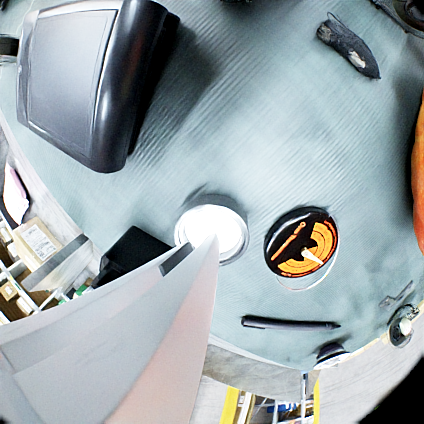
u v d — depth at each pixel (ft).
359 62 0.181
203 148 0.374
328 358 0.383
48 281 0.474
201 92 0.337
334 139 0.284
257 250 0.415
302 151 0.316
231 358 1.265
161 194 0.437
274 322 0.470
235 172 0.372
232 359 1.244
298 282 0.412
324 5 0.173
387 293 0.313
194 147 0.379
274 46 0.261
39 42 0.233
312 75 0.258
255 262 0.428
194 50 0.309
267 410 3.535
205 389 4.140
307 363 0.580
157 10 0.189
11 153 1.555
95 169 0.348
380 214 0.281
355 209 0.307
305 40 0.233
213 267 0.174
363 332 0.400
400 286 0.280
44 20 0.201
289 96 0.290
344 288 0.373
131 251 0.409
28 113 0.351
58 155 0.501
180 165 0.400
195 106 0.350
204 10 0.267
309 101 0.279
